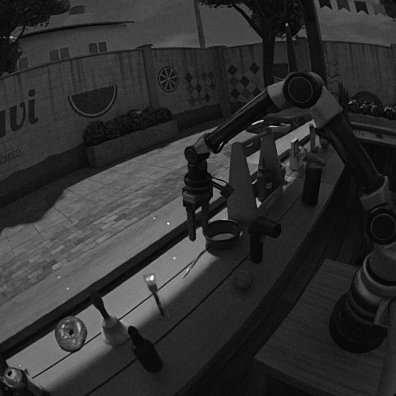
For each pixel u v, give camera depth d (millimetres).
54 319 571
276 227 607
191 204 626
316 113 343
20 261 2434
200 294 641
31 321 501
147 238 826
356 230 2189
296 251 735
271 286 626
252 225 660
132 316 589
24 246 2733
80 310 611
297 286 1746
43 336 511
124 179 4422
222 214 1002
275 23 5591
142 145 6129
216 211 1030
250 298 602
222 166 4331
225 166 4309
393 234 309
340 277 607
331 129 346
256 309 574
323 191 1053
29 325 490
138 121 5862
